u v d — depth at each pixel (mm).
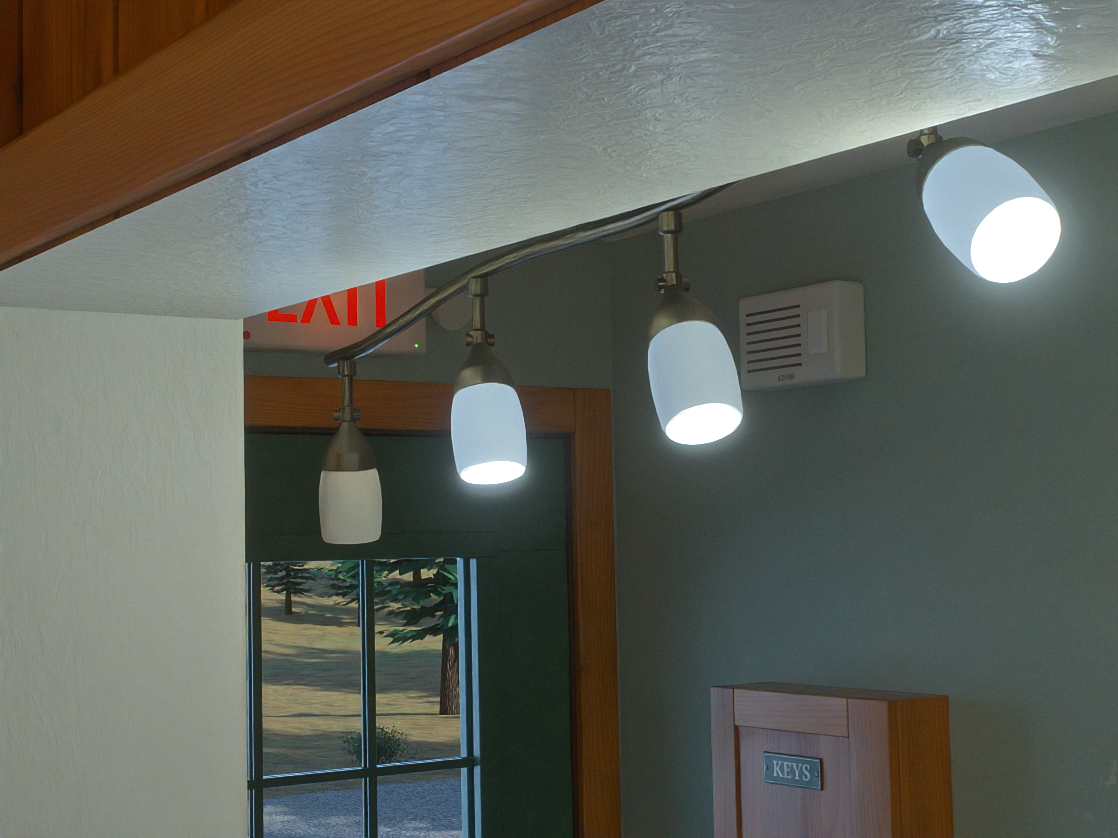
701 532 2635
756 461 2537
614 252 2830
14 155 1141
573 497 2758
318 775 2501
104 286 1292
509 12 673
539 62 720
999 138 2168
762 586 2520
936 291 2260
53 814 1377
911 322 2294
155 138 953
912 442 2288
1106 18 676
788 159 914
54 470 1397
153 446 1445
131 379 1438
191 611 1453
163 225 1058
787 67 736
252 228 1074
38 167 1104
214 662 1461
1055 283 2104
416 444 2615
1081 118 2071
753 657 2533
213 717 1457
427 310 1407
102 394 1423
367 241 1128
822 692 2305
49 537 1391
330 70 789
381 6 748
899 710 2177
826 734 2253
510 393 1313
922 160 935
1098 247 2053
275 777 2465
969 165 898
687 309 1117
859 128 848
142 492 1436
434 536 2613
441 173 929
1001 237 880
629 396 2789
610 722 2755
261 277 1266
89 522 1410
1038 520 2116
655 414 2733
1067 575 2079
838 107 806
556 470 2752
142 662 1426
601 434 2784
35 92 1163
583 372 2794
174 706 1439
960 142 923
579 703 2732
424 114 802
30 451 1387
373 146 864
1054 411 2100
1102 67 747
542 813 2693
